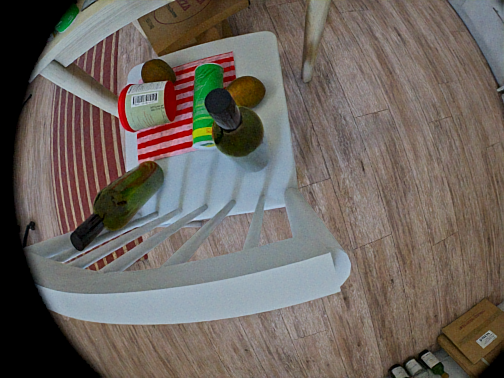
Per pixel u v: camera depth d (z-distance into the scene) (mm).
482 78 1068
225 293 95
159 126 531
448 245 958
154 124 481
